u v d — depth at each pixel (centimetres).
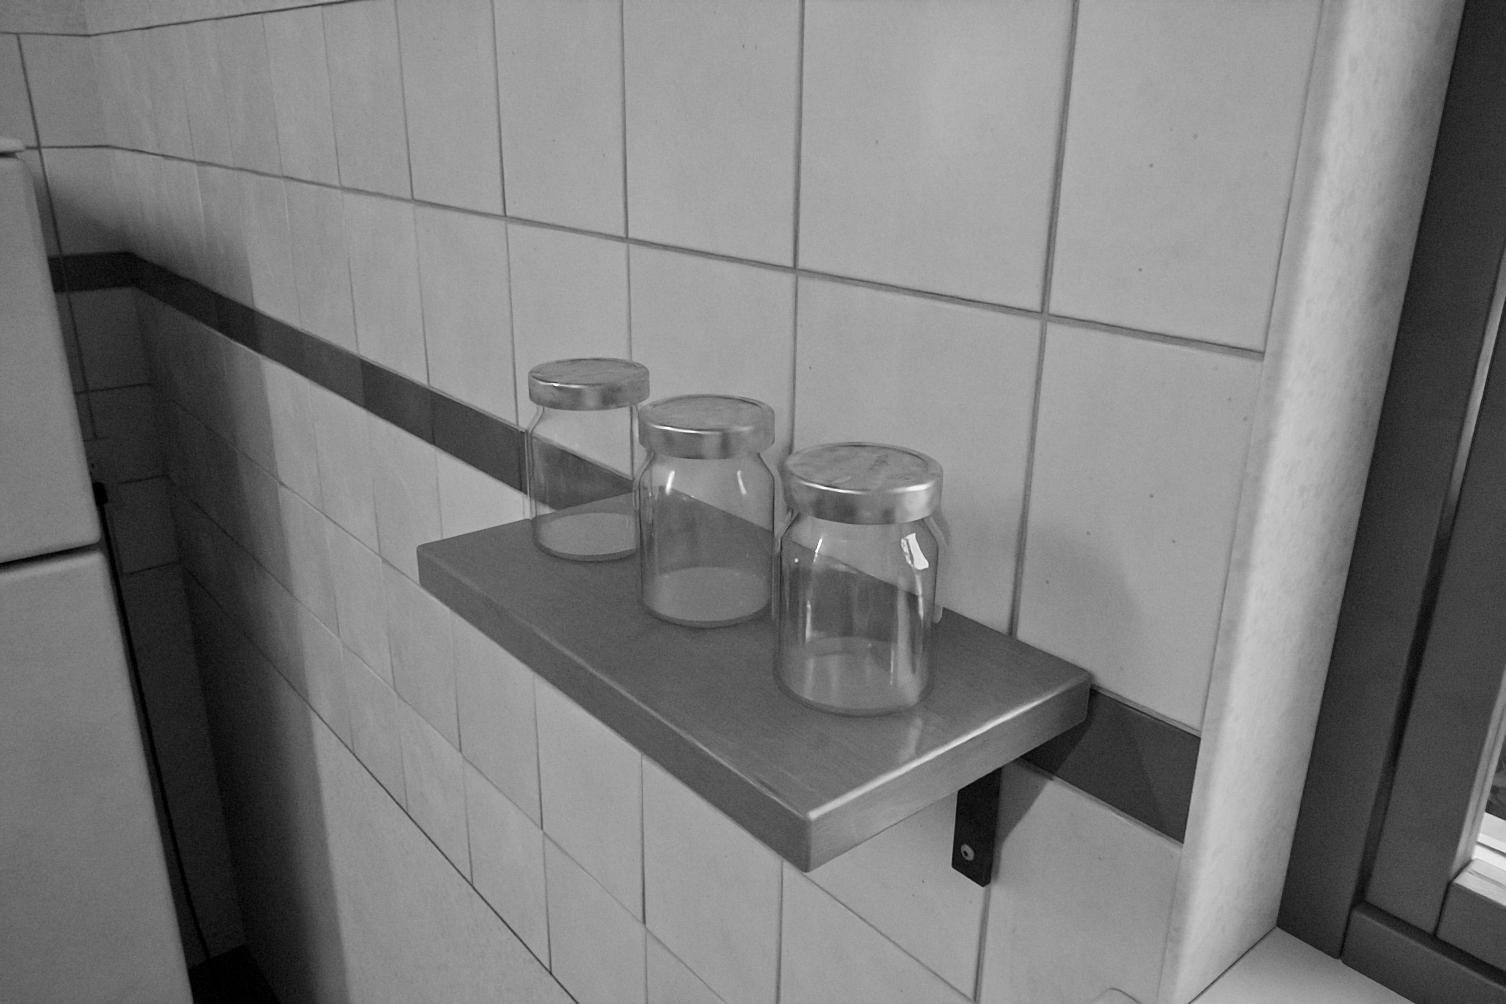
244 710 173.1
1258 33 37.1
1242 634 42.6
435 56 81.4
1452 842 47.2
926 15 47.3
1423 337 43.5
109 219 167.5
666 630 49.3
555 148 71.7
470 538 59.1
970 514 51.2
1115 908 49.5
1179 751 45.2
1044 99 43.8
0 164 105.2
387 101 89.2
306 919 170.3
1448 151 41.5
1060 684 45.2
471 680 100.7
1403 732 47.8
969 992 58.0
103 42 154.5
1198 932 47.8
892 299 52.1
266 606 150.1
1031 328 46.5
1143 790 47.0
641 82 63.3
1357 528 46.9
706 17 58.0
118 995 133.6
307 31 98.7
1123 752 47.4
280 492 134.2
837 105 52.2
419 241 90.0
